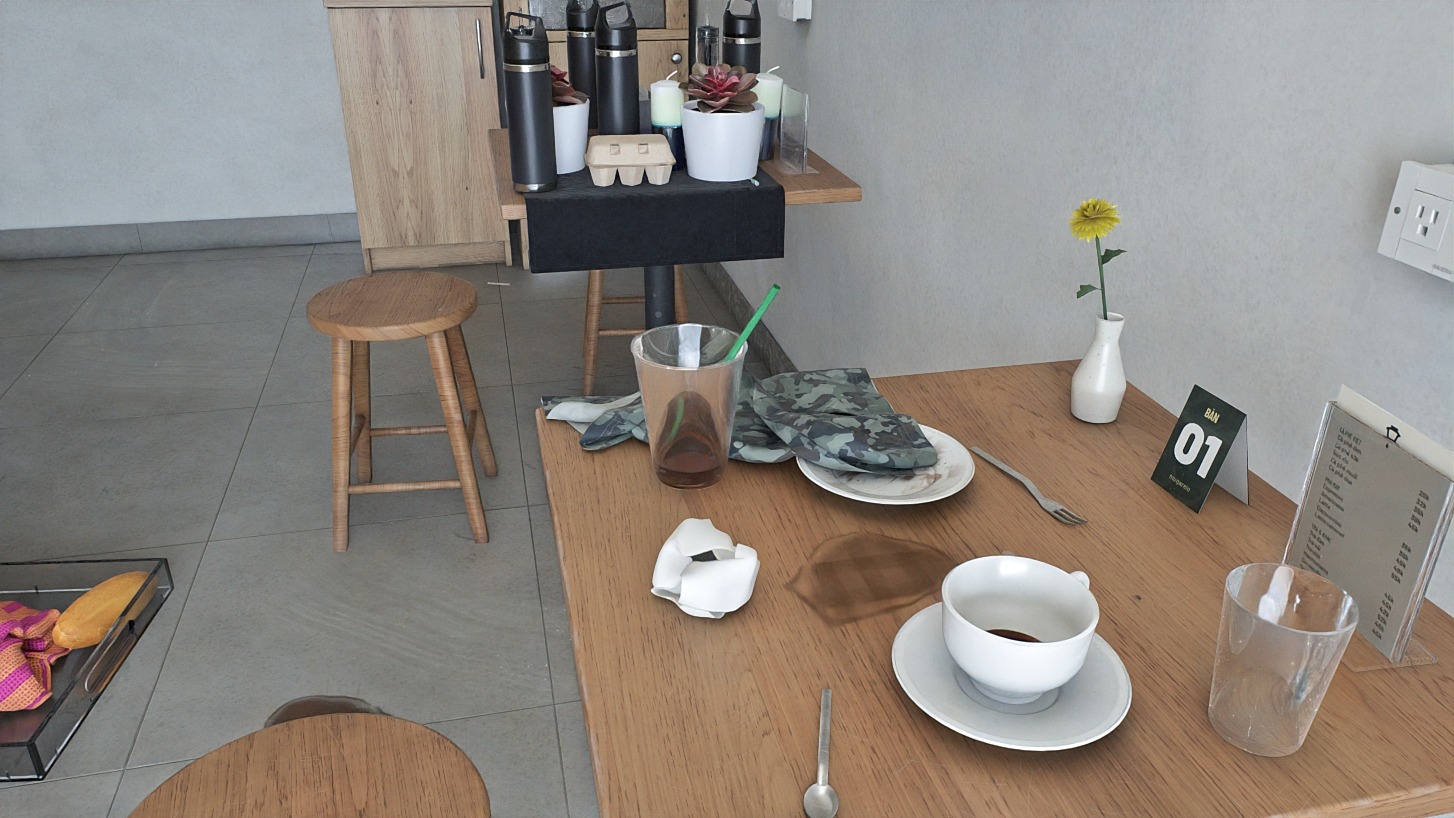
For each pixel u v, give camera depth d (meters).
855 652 0.707
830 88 2.140
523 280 3.413
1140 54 1.154
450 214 3.410
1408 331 0.851
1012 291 1.480
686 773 0.609
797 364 2.550
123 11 3.317
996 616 0.695
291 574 1.952
